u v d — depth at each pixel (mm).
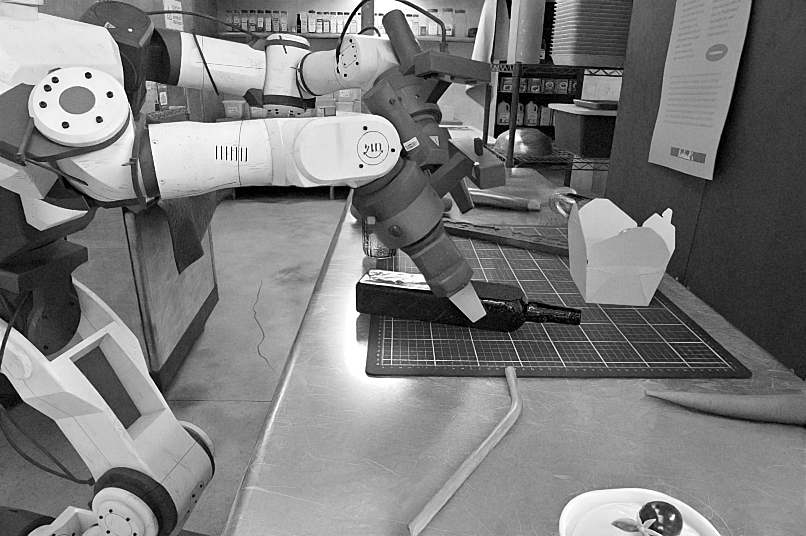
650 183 1138
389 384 563
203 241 2314
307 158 501
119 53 724
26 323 728
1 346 689
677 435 490
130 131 458
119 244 1612
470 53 5136
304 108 944
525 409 526
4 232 632
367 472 439
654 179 1120
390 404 530
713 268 898
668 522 244
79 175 466
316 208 4728
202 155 483
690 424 506
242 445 1776
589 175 5680
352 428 493
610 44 1855
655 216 797
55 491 1545
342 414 512
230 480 1623
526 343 648
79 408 748
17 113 422
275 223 4259
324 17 4924
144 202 492
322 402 530
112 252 1620
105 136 434
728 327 705
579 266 787
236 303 2830
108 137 438
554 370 590
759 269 778
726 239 863
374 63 732
